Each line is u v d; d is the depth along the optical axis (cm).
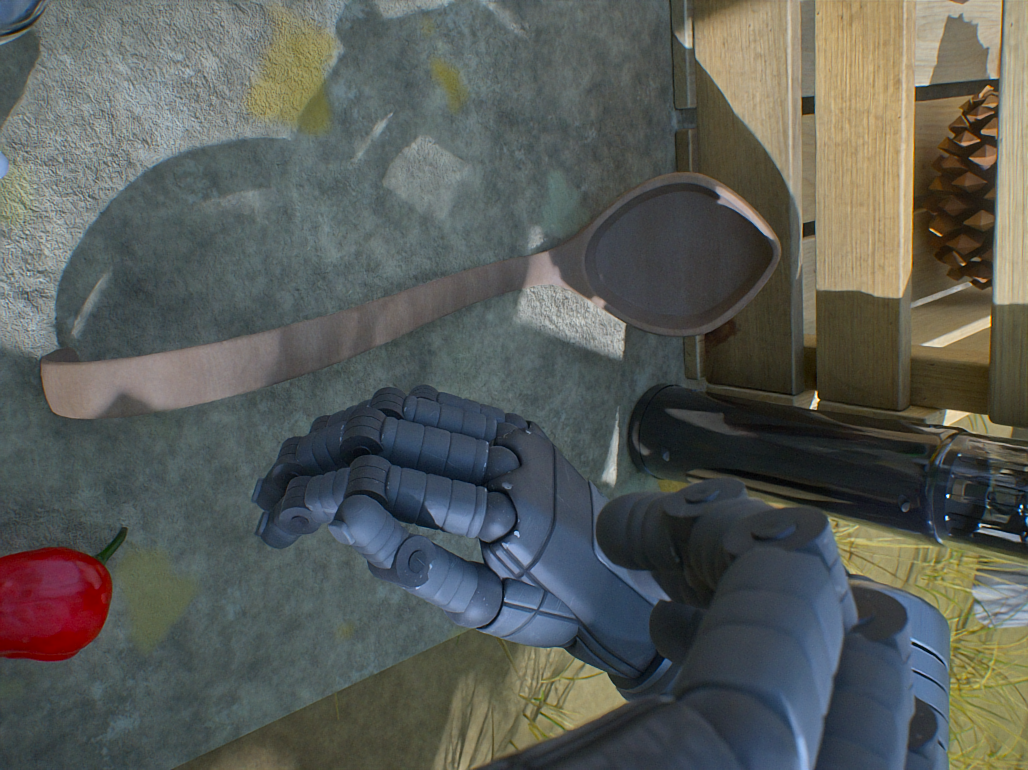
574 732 8.1
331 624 42.4
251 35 36.9
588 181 49.5
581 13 47.8
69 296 33.7
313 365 34.3
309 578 41.4
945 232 67.9
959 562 251.8
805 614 9.5
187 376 31.0
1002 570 260.1
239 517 38.9
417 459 29.7
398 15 41.0
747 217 45.9
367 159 40.8
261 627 40.2
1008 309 42.7
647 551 12.9
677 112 53.4
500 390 47.2
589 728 8.1
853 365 48.6
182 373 30.9
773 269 45.8
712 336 54.4
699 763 7.6
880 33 44.1
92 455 34.9
